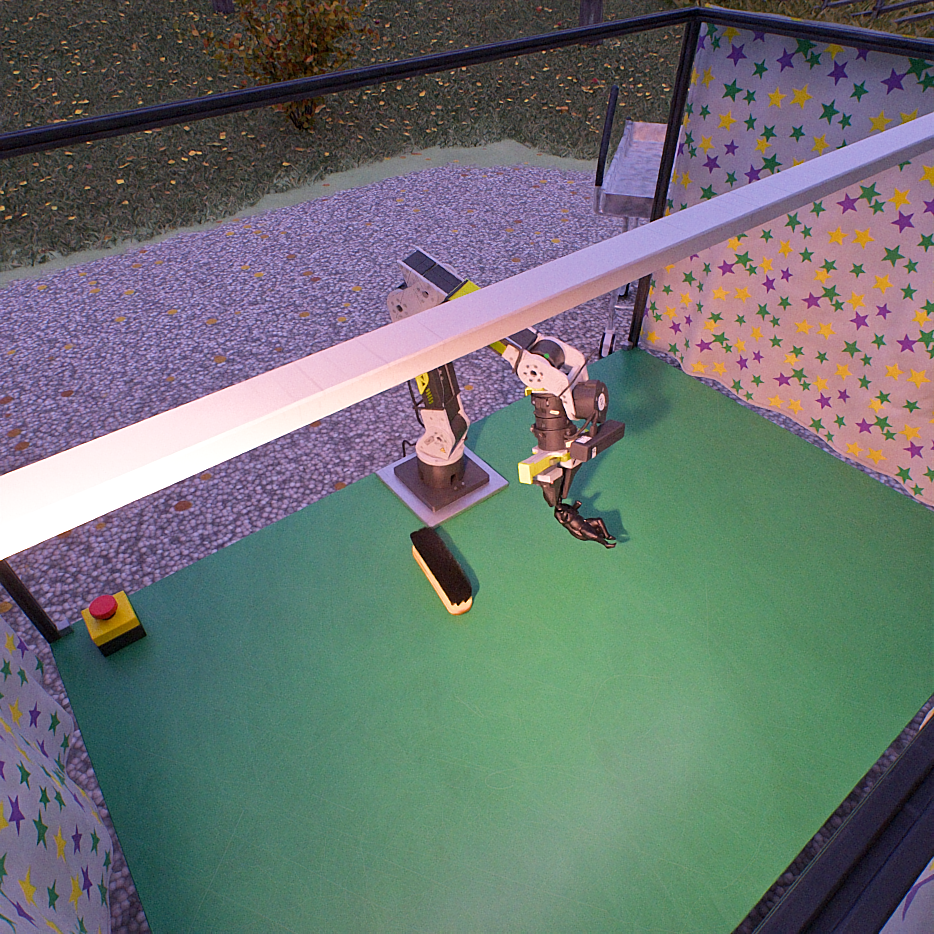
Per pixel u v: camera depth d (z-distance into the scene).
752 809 0.884
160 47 6.485
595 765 0.930
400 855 0.850
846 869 0.189
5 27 6.576
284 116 5.634
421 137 5.298
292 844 0.861
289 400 0.329
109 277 3.741
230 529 2.325
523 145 5.312
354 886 0.825
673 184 1.461
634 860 0.842
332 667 1.048
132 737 0.969
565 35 1.063
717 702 0.995
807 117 1.183
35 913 0.602
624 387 1.581
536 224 4.185
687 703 0.995
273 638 1.088
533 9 8.132
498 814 0.884
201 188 4.637
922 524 1.249
